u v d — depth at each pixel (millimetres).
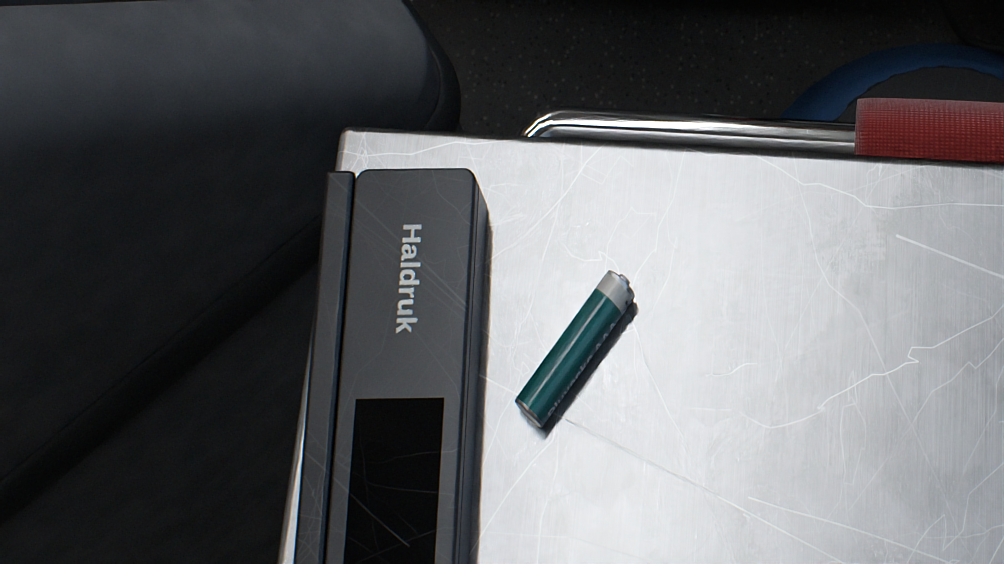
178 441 823
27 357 689
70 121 617
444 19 1506
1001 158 622
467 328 489
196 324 758
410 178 503
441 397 482
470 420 491
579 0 1511
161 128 653
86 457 773
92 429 749
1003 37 1496
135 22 653
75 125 619
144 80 643
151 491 838
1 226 623
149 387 757
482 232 513
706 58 1492
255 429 871
